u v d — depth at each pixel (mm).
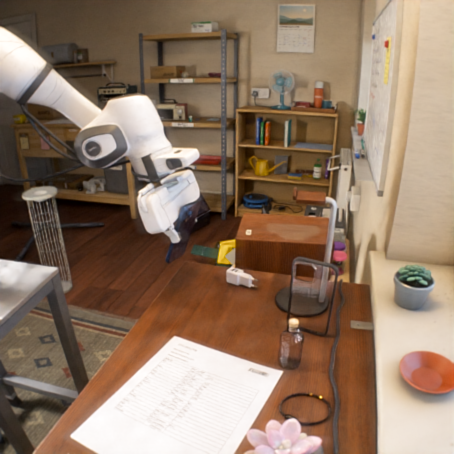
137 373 623
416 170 781
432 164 766
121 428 514
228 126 3444
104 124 710
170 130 3604
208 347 691
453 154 744
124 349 680
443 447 408
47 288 1028
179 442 495
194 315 783
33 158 4177
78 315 2082
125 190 3435
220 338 716
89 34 3395
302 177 3292
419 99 720
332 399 569
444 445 410
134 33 3289
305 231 1056
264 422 531
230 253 2313
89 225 3187
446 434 426
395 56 898
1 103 3989
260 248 1015
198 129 3529
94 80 3584
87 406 549
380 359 573
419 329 636
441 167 763
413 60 719
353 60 2927
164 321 762
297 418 536
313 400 569
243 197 3486
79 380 1229
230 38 2990
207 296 848
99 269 2580
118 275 2512
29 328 1948
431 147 752
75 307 2161
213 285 890
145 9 3169
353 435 501
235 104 3321
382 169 1030
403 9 836
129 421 527
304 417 538
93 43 3424
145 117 709
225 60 2825
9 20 3516
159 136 737
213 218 3431
